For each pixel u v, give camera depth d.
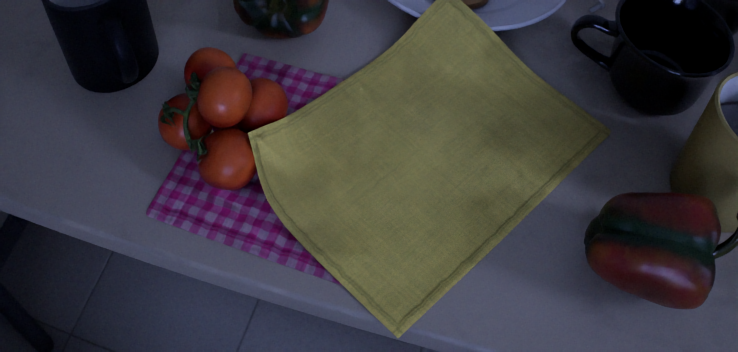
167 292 1.266
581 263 0.489
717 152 0.456
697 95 0.536
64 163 0.527
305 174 0.523
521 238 0.500
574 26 0.556
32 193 0.510
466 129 0.552
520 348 0.453
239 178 0.488
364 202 0.511
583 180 0.530
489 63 0.585
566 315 0.467
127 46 0.498
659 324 0.463
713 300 0.473
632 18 0.564
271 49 0.598
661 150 0.548
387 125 0.551
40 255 1.297
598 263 0.443
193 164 0.528
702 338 0.457
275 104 0.518
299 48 0.599
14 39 0.603
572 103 0.570
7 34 0.607
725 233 0.505
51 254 1.299
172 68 0.584
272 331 1.231
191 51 0.595
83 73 0.548
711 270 0.420
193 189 0.515
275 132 0.519
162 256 0.487
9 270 1.275
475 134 0.550
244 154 0.486
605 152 0.545
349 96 0.566
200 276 0.493
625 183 0.529
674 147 0.550
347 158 0.532
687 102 0.539
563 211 0.514
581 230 0.505
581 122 0.560
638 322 0.464
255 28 0.612
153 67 0.584
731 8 0.566
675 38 0.579
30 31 0.609
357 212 0.506
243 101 0.482
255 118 0.514
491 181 0.525
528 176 0.529
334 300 0.470
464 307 0.469
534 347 0.454
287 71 0.582
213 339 1.218
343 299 0.471
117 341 1.207
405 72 0.585
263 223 0.499
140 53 0.555
